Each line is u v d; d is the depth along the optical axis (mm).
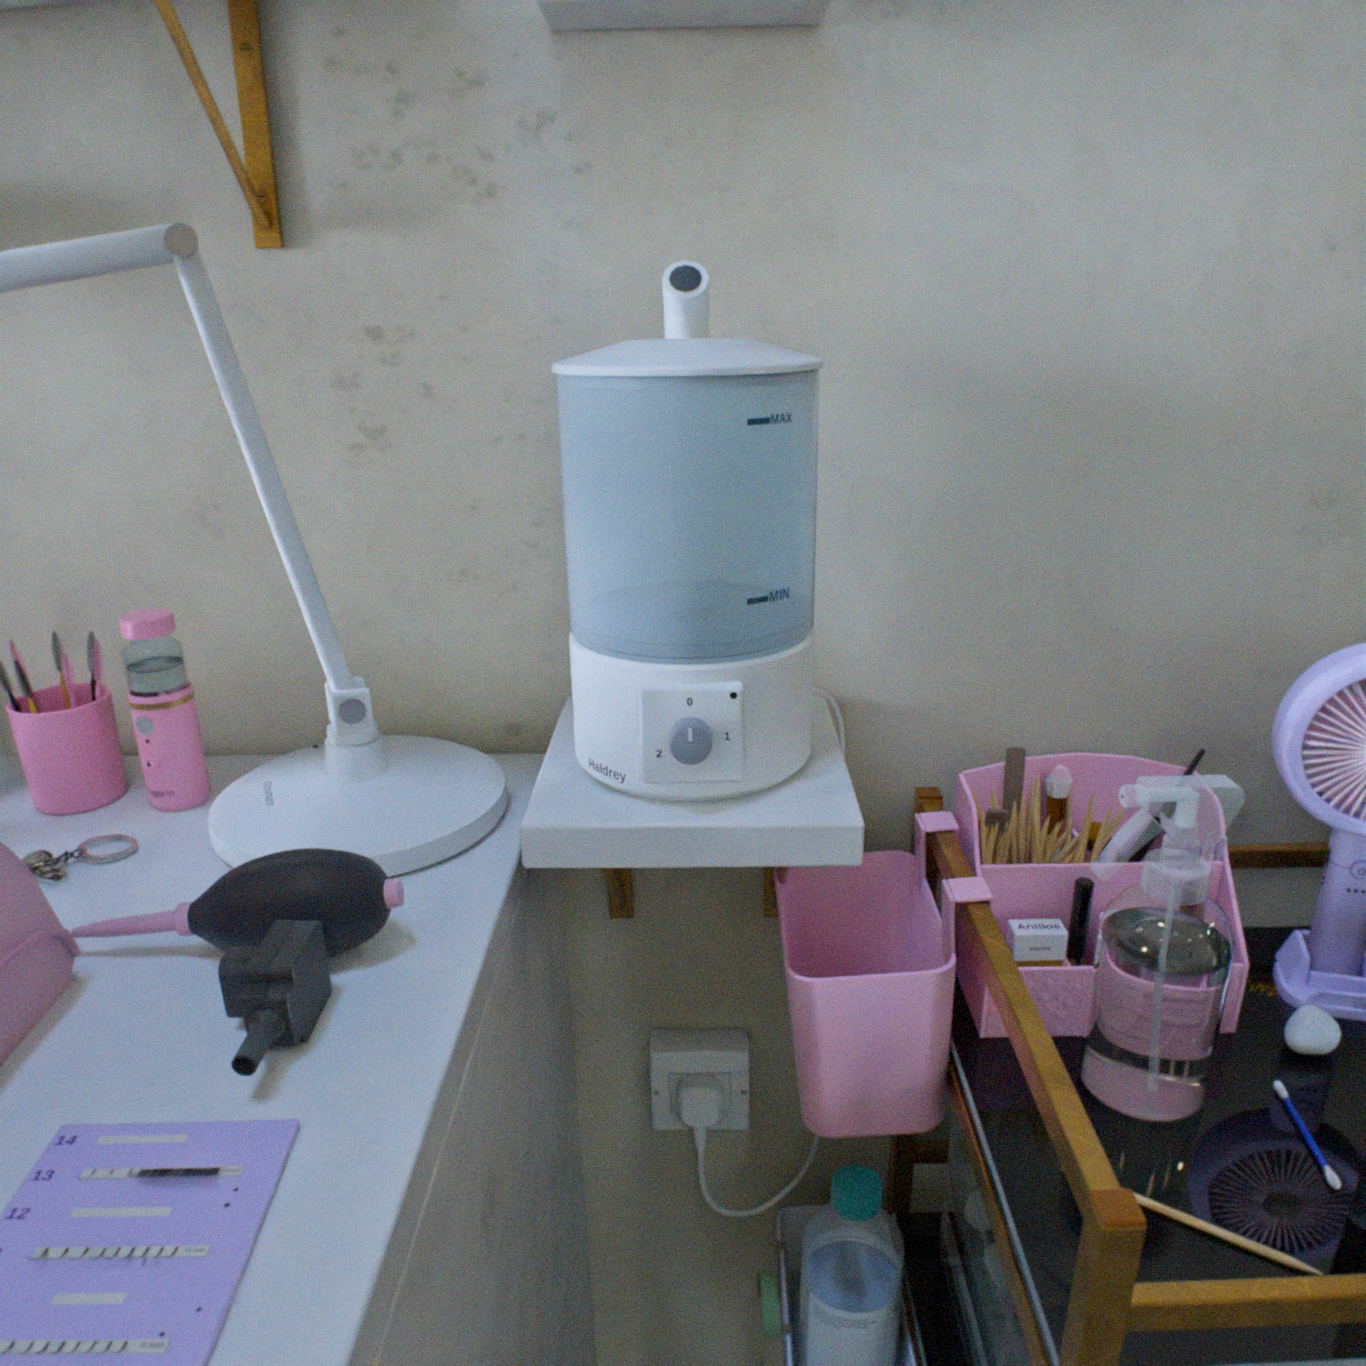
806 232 604
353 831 555
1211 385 627
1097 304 613
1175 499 650
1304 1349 406
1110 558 663
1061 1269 448
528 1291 583
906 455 645
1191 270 605
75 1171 354
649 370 467
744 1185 837
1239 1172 496
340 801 583
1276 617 674
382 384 636
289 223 607
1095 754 644
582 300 618
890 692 696
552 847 525
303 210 604
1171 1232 464
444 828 567
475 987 466
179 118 588
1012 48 569
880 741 707
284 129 590
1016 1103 547
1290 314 612
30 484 660
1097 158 587
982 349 623
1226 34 564
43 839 599
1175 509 652
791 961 698
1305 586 666
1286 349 619
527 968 599
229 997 426
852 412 637
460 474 654
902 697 697
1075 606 674
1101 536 659
